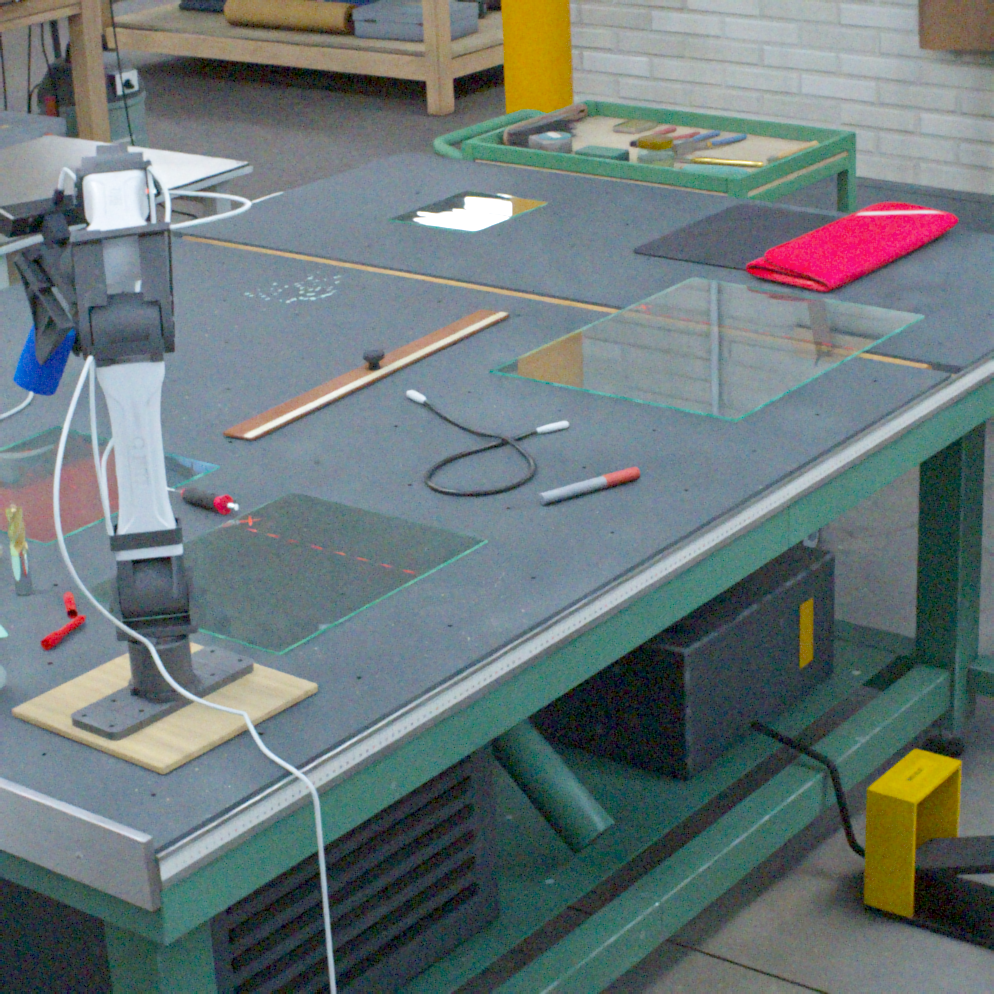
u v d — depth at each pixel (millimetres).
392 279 3833
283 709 2420
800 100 5996
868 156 5932
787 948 3523
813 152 4451
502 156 4568
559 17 5943
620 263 3862
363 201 4303
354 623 2612
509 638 2559
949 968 3448
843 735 3769
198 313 3710
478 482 2987
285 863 2324
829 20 5872
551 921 3627
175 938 2214
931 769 3576
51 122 7393
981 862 3485
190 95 9385
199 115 9031
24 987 3030
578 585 2681
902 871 3540
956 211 5826
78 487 3033
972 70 5678
